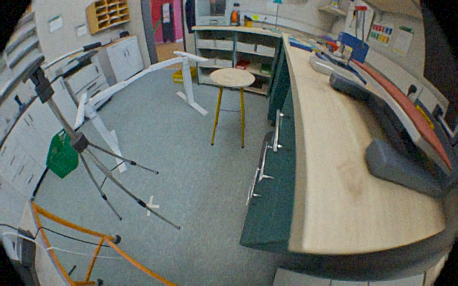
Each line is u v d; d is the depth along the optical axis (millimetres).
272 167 491
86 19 939
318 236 103
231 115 1616
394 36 270
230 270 700
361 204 119
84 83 1215
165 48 4033
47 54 592
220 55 1858
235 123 1532
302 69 383
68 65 853
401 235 76
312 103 246
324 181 141
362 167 154
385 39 362
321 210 120
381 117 218
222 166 1191
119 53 1773
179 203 971
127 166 1127
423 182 88
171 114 1598
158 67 1124
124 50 1846
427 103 157
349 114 240
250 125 1524
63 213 695
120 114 1608
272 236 248
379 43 435
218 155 1259
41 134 748
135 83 2205
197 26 1361
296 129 236
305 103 243
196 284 624
